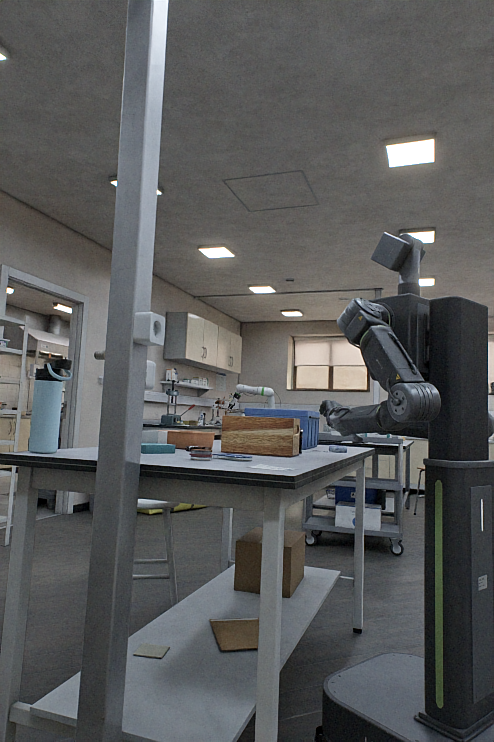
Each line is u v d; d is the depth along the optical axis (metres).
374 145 3.288
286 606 2.037
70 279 5.009
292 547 2.167
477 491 1.346
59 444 5.254
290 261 5.717
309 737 1.641
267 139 3.268
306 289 6.890
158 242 5.285
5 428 7.785
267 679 1.113
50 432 1.414
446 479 1.318
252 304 7.924
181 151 3.462
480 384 1.423
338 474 1.888
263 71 2.643
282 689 1.918
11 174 3.925
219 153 3.465
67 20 2.372
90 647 1.124
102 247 5.486
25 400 9.106
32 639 2.251
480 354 1.432
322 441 4.688
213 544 4.035
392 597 2.990
